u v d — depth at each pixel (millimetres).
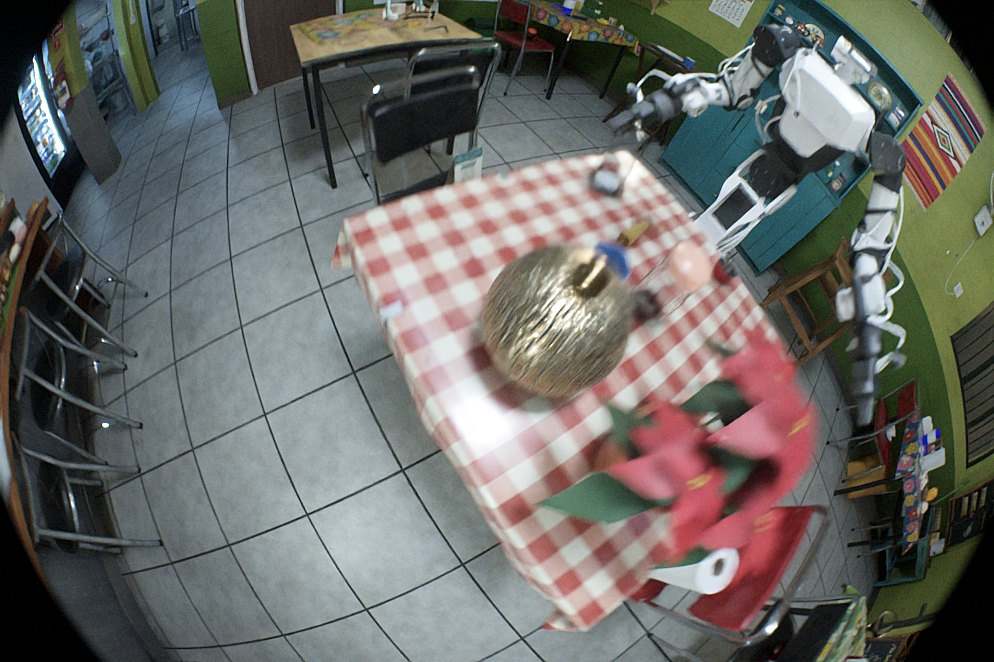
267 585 696
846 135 389
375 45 958
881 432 1048
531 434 452
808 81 404
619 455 346
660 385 529
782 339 1750
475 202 629
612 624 860
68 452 408
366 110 667
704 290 663
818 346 1310
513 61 2734
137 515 584
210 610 532
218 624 510
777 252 1716
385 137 745
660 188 808
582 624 325
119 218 1116
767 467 241
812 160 533
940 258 679
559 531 393
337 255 635
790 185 680
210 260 1193
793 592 288
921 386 945
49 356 326
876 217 421
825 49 878
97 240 999
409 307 502
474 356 488
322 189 1507
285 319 1174
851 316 425
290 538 817
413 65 824
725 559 447
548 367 359
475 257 569
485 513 473
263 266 1249
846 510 1223
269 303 1185
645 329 575
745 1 1147
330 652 625
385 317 484
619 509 246
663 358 556
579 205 690
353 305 1268
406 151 837
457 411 446
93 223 1024
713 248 746
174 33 3021
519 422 456
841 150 443
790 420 189
